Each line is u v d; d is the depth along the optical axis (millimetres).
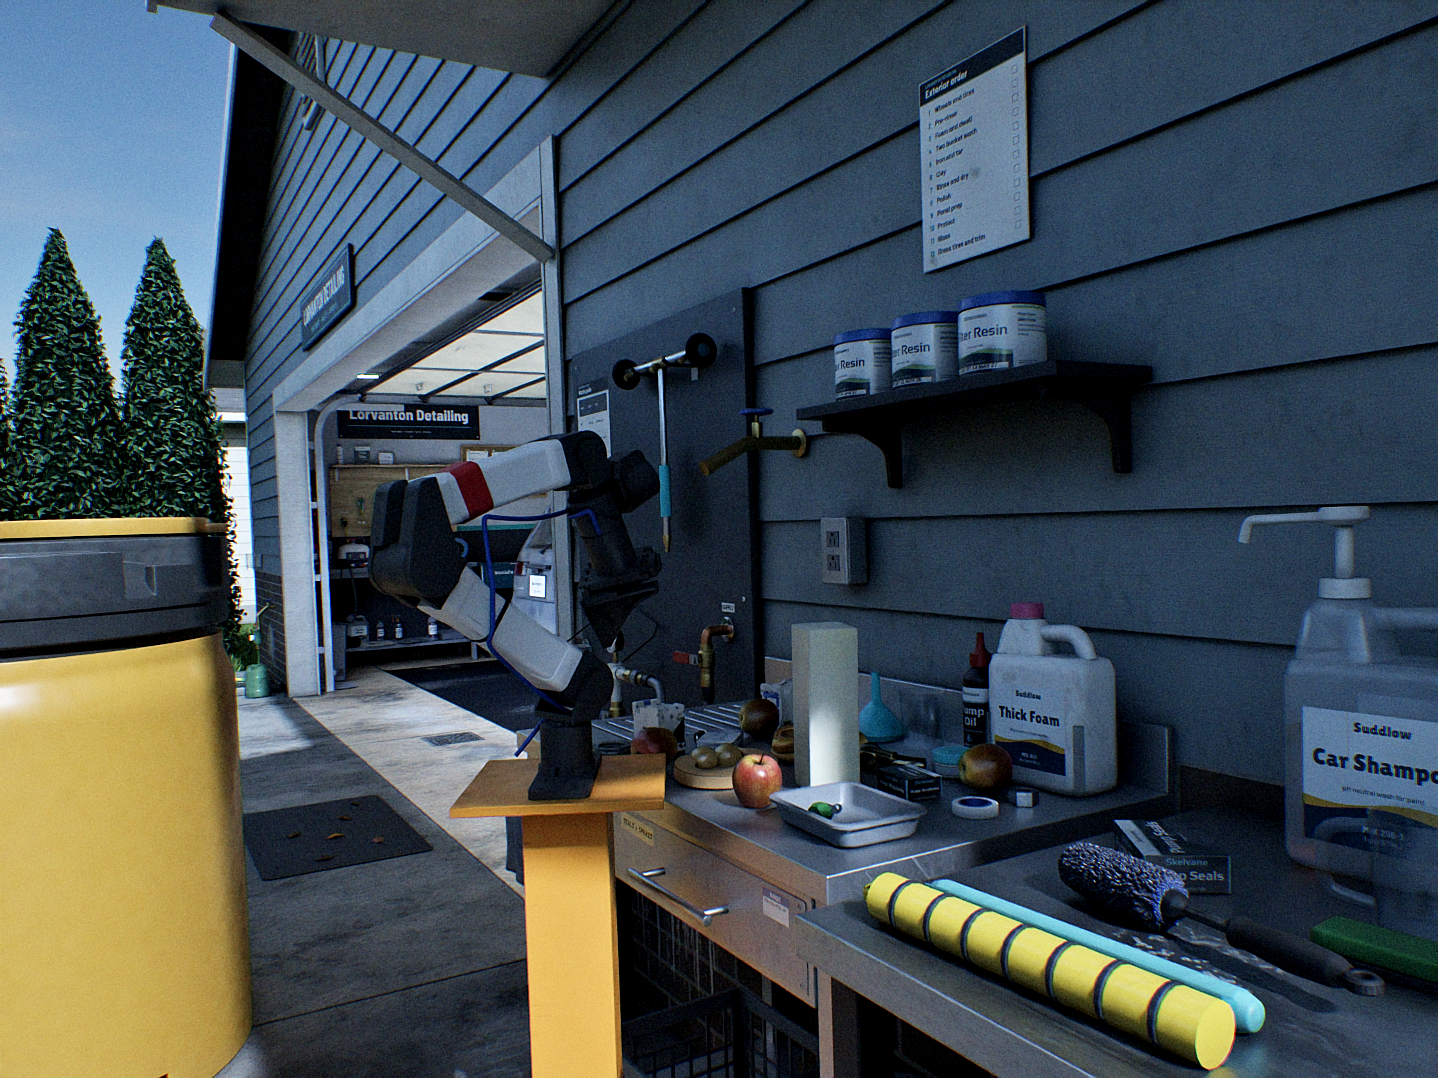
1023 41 1421
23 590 2020
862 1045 903
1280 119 1131
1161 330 1267
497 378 7472
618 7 2495
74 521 2291
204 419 10276
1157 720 1297
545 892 1238
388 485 1138
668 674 2392
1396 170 1027
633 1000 2504
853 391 1556
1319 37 1085
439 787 4931
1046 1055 675
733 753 1436
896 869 1060
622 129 2512
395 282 4418
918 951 836
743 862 1154
